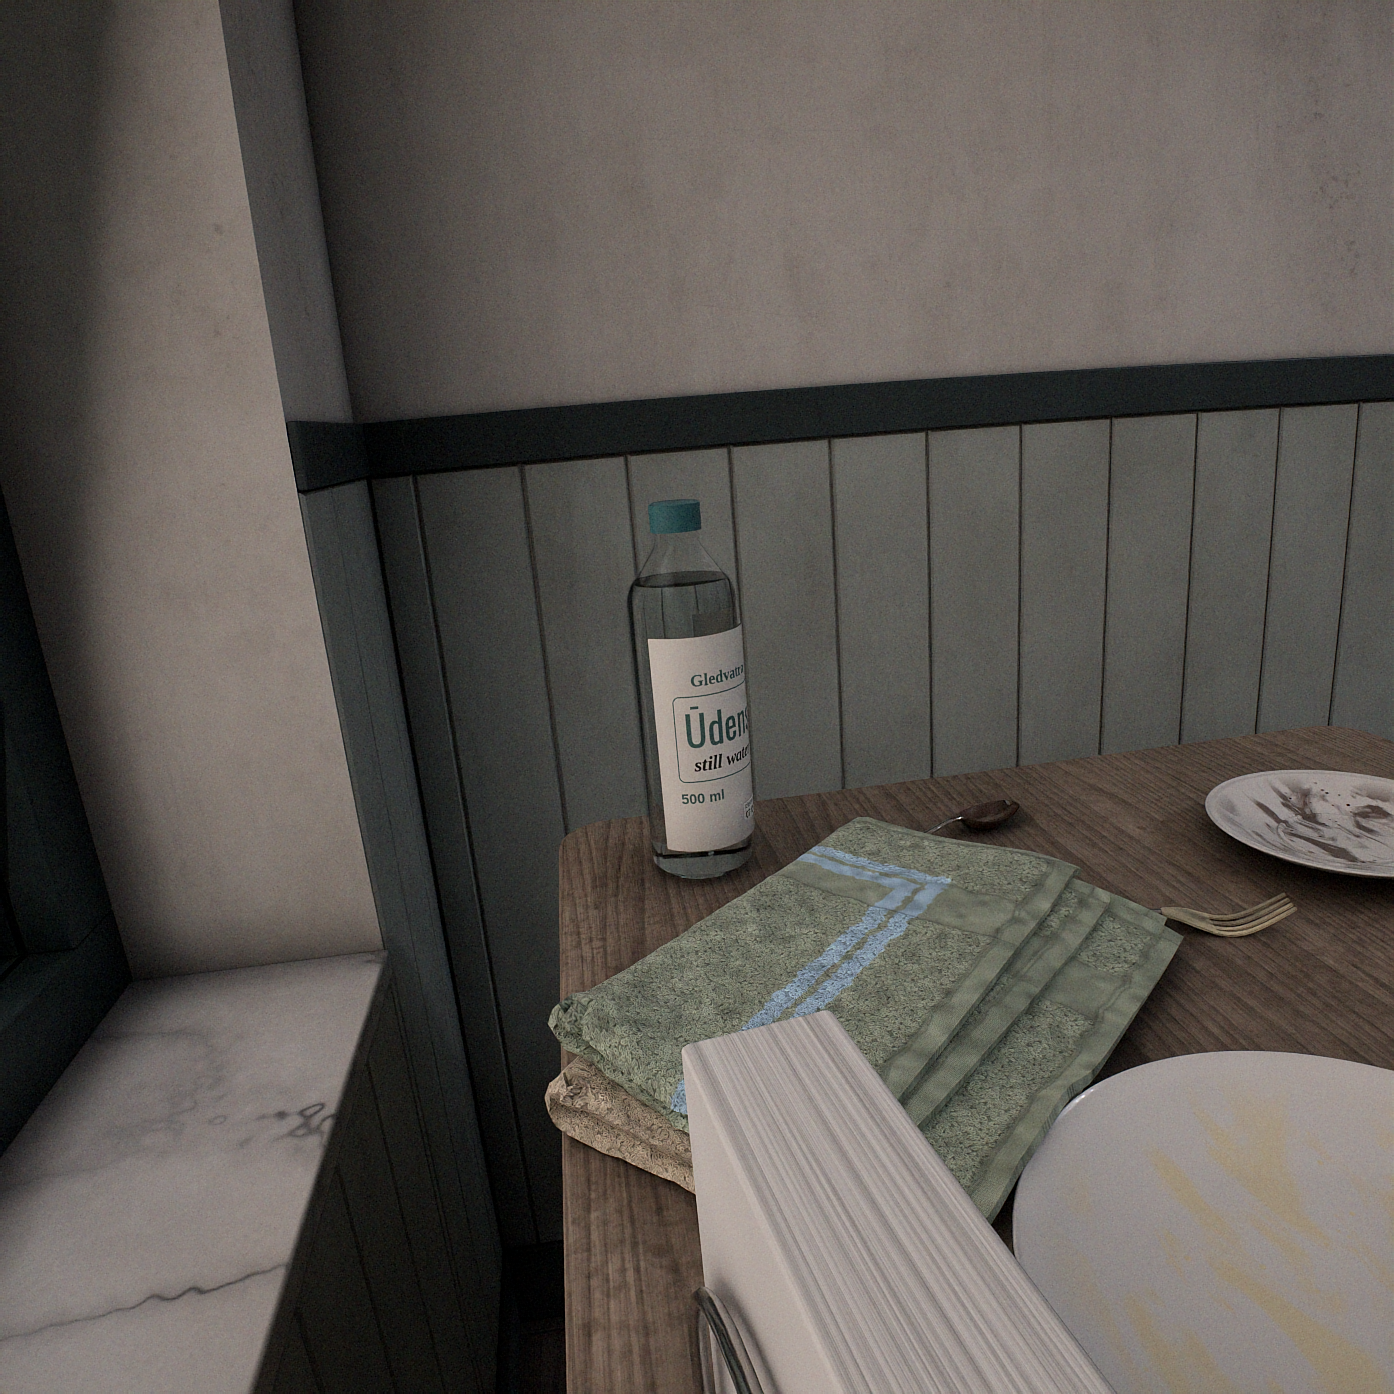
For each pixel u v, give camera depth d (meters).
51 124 0.542
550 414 0.834
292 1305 0.427
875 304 0.856
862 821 0.551
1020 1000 0.387
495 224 0.794
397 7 0.740
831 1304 0.146
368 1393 0.516
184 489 0.608
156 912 0.679
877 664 0.944
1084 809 0.617
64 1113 0.545
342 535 0.717
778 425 0.865
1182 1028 0.396
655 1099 0.346
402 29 0.744
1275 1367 0.244
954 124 0.824
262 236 0.593
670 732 0.532
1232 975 0.428
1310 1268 0.272
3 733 0.574
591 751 0.925
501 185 0.787
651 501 0.871
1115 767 0.681
